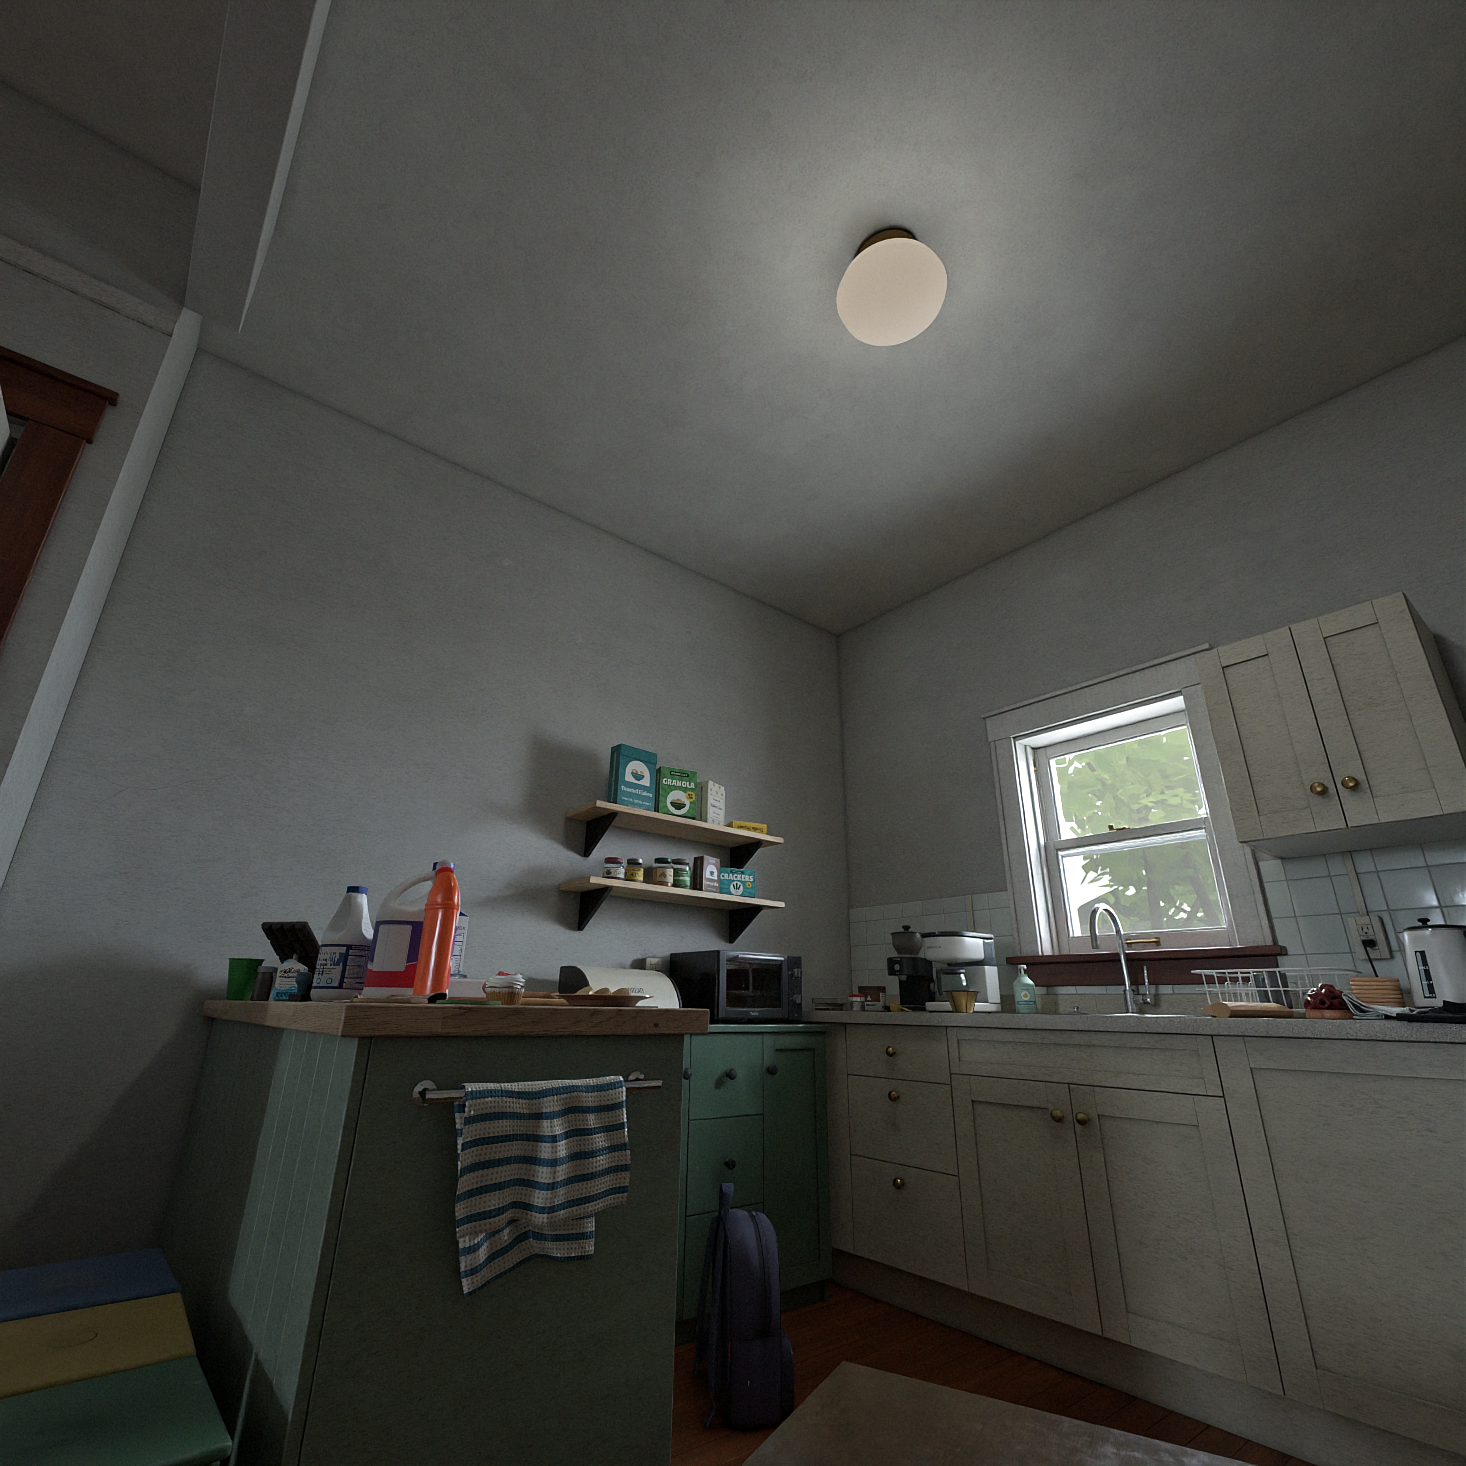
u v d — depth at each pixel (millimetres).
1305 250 2049
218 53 1663
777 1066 2592
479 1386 928
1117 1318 1904
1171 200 1929
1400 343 2326
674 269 2132
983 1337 2212
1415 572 2249
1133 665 2849
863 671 3972
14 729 1431
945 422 2668
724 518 3210
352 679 2442
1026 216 1974
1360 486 2412
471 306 2256
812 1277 2441
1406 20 1574
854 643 4077
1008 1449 849
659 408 2627
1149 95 1710
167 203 1885
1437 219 1964
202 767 2113
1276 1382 1644
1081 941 2856
